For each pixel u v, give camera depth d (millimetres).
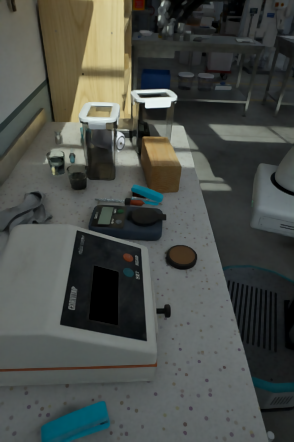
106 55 1298
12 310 401
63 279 450
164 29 760
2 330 378
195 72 6133
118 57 1303
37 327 383
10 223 741
